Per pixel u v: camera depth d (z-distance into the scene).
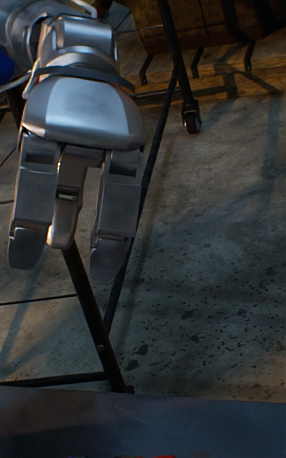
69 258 2.029
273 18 3.420
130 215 0.784
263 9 3.312
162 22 3.053
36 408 0.907
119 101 0.811
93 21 0.908
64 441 0.866
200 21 3.275
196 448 0.824
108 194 0.781
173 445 0.833
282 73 3.253
